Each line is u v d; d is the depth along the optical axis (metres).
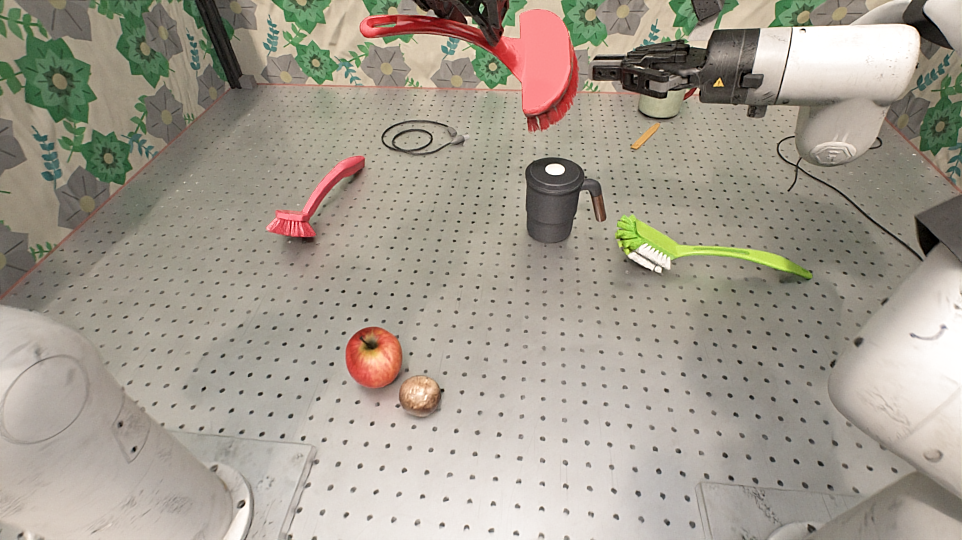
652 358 0.607
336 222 0.817
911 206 0.815
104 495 0.317
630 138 0.996
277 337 0.643
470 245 0.767
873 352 0.249
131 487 0.334
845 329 0.633
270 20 1.105
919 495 0.291
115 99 0.877
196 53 1.079
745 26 1.011
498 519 0.476
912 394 0.233
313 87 1.205
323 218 0.825
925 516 0.280
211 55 1.129
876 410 0.248
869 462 0.508
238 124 1.074
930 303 0.233
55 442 0.272
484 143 0.993
